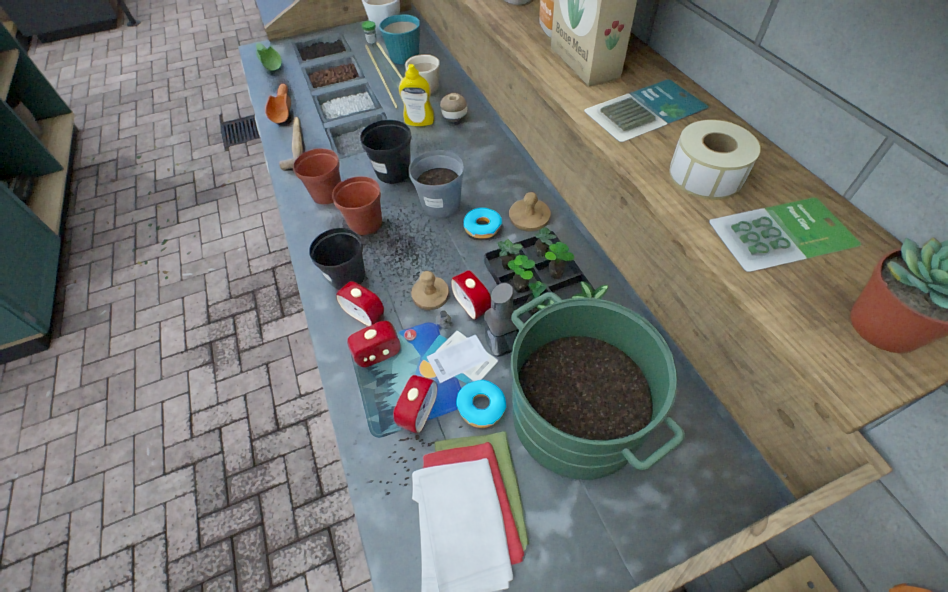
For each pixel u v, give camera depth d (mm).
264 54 1831
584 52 770
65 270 2432
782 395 795
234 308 2256
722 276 556
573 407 885
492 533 839
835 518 836
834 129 613
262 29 3882
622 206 1053
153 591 1589
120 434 1911
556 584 810
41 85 2896
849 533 817
